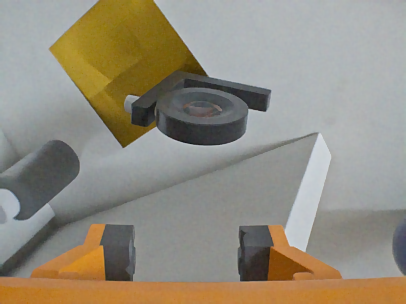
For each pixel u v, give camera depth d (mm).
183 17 363
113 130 428
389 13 312
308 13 331
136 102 322
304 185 299
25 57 428
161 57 383
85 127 438
